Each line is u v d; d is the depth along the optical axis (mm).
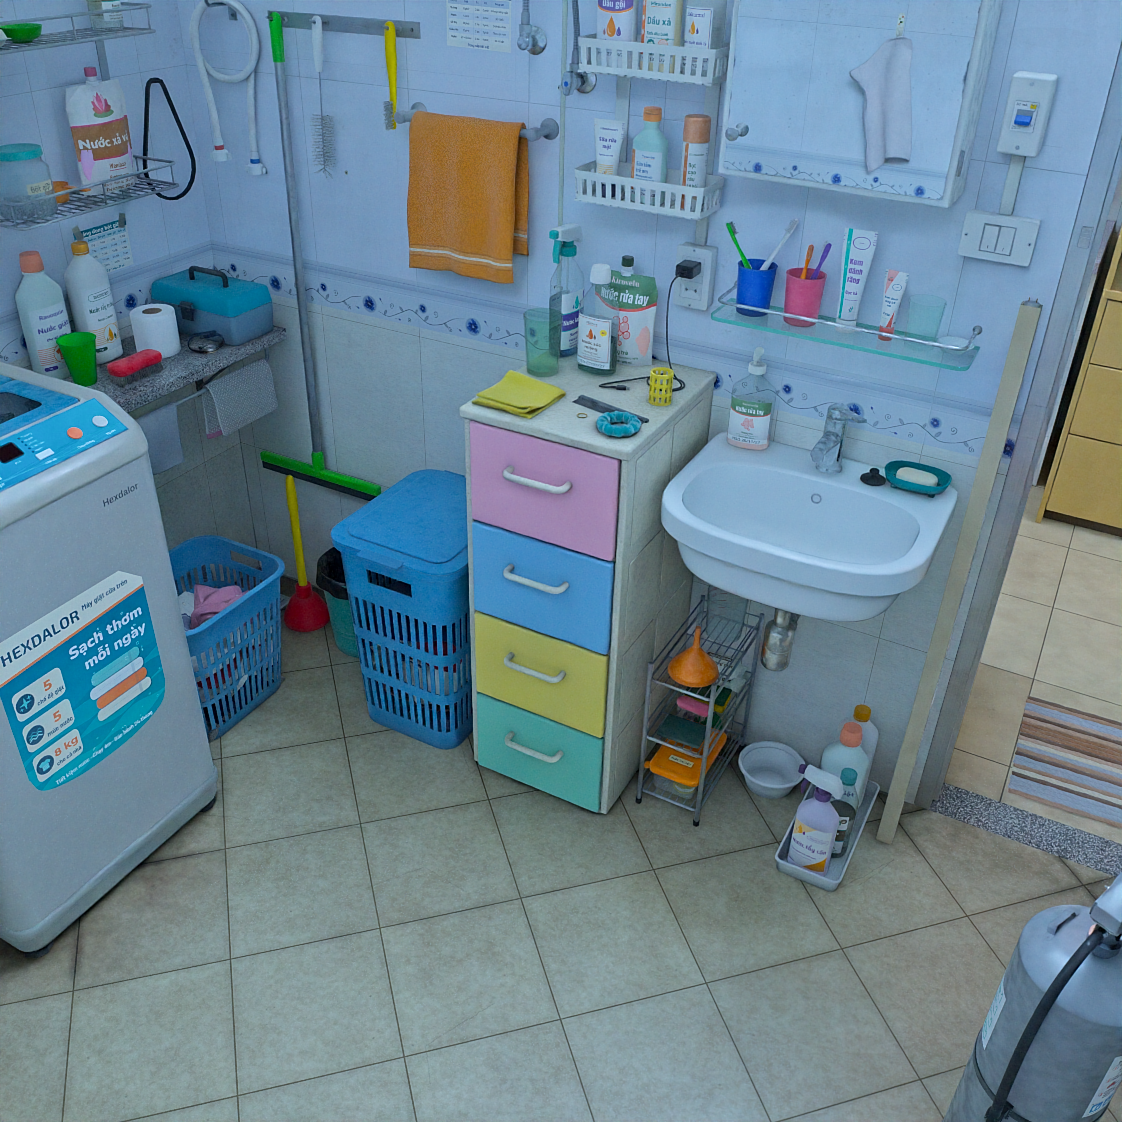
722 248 2117
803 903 2282
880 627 2350
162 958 2128
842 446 2115
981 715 2812
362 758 2630
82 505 1877
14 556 1779
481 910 2251
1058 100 1714
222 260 2796
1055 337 1890
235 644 2596
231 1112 1863
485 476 2125
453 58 2203
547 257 2320
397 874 2327
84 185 2226
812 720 2564
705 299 2146
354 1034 2000
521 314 2422
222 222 2732
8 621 1804
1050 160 1762
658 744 2695
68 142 2332
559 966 2138
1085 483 3533
